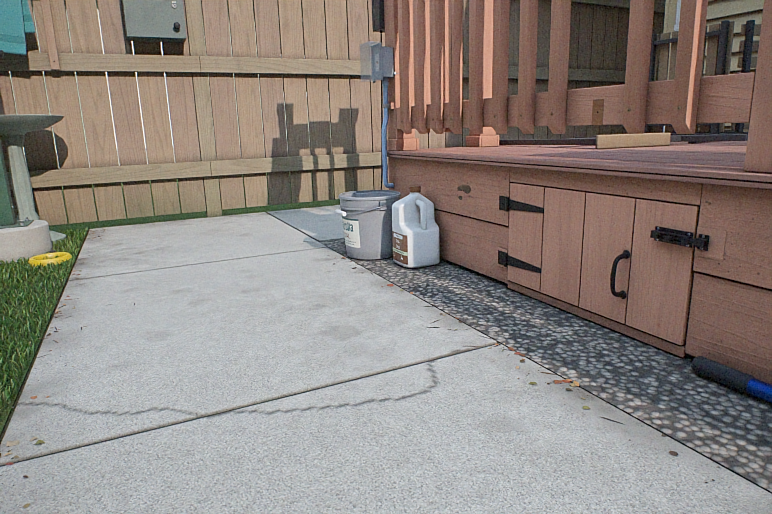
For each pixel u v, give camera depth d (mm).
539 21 3990
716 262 1017
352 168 3549
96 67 2736
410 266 1894
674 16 3127
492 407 948
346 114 3452
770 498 692
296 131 3327
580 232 1327
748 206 948
